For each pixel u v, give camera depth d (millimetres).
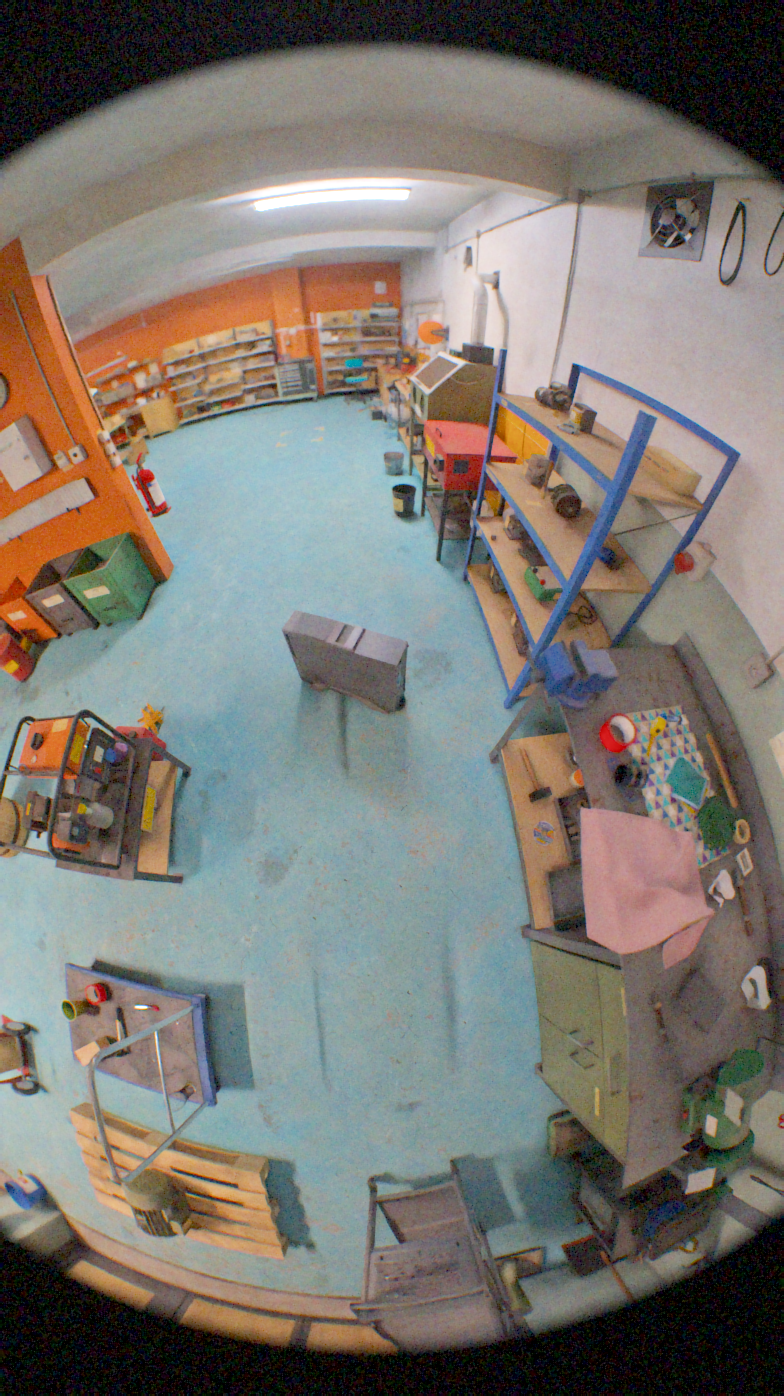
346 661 1679
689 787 770
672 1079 368
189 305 3537
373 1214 418
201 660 2196
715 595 850
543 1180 542
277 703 2010
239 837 1618
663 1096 344
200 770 1803
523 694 1836
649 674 1017
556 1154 617
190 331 4045
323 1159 725
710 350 464
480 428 2131
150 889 1453
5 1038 686
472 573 2343
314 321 4424
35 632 2255
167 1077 823
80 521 1952
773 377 315
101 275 1124
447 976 1265
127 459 5006
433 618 2311
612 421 1102
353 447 3977
